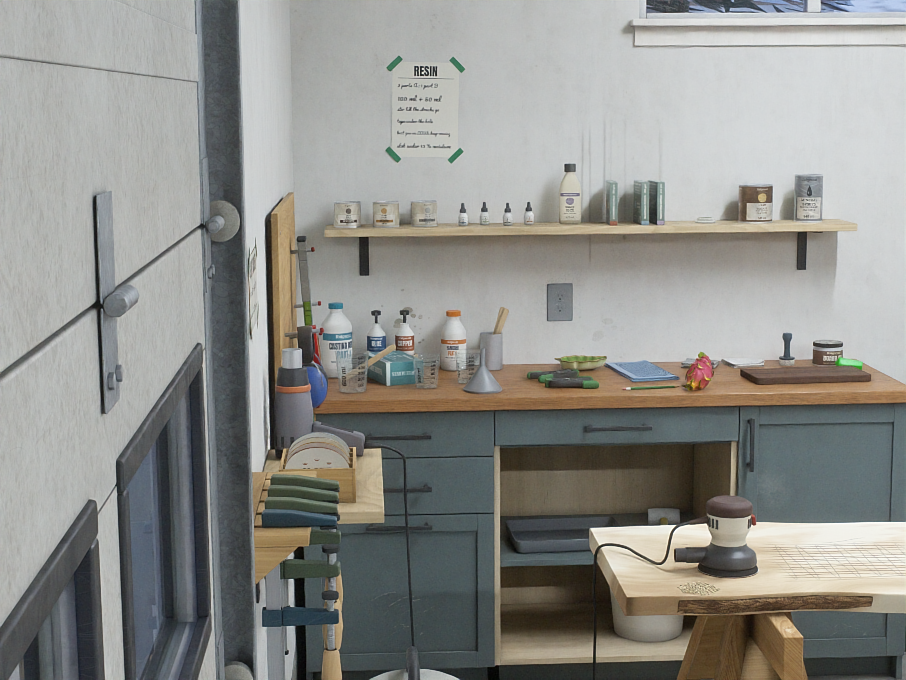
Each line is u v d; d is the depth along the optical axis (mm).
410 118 4992
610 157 5050
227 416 1814
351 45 4950
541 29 4978
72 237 939
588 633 4929
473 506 4610
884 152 5100
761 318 5155
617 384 4743
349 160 5002
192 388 1606
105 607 1032
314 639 4640
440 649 4676
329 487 2561
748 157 5076
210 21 1749
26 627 773
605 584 5234
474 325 5102
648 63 5014
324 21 4935
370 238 5041
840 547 3416
